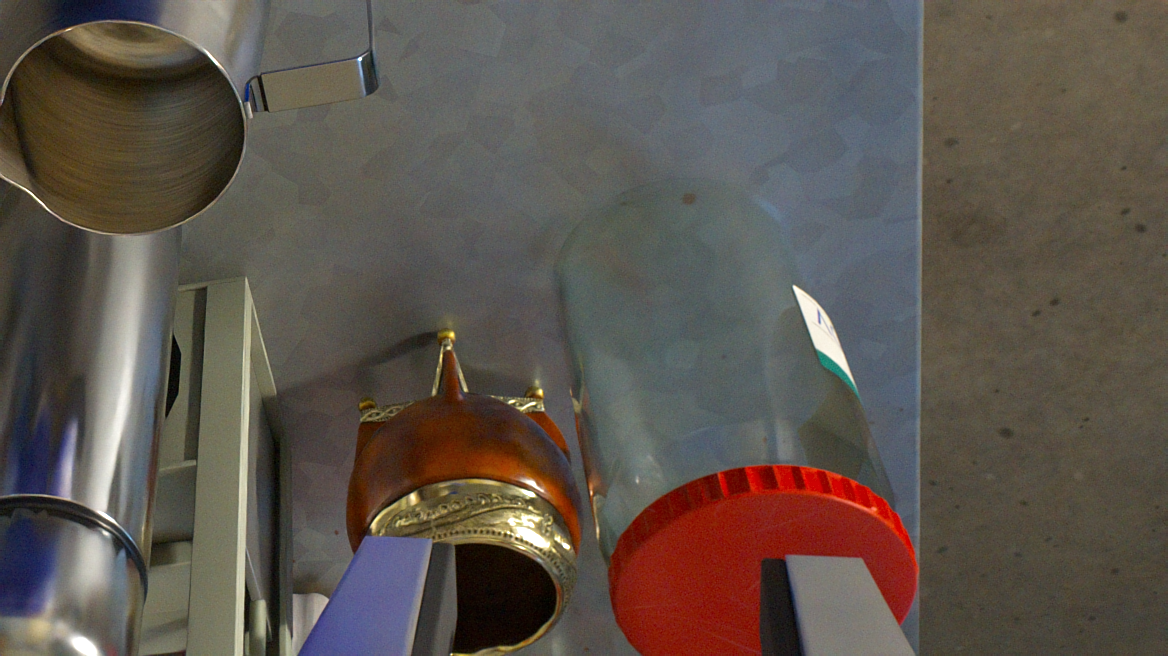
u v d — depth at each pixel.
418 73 0.652
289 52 0.652
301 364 0.738
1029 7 1.541
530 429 0.667
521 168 0.671
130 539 0.534
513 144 0.666
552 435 0.707
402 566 0.157
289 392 0.747
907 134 0.647
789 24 0.626
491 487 0.644
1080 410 1.792
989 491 1.866
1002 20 1.551
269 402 0.748
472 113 0.659
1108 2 1.531
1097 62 1.565
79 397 0.562
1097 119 1.598
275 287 0.716
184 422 0.655
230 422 0.646
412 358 0.730
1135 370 1.756
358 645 0.144
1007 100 1.596
